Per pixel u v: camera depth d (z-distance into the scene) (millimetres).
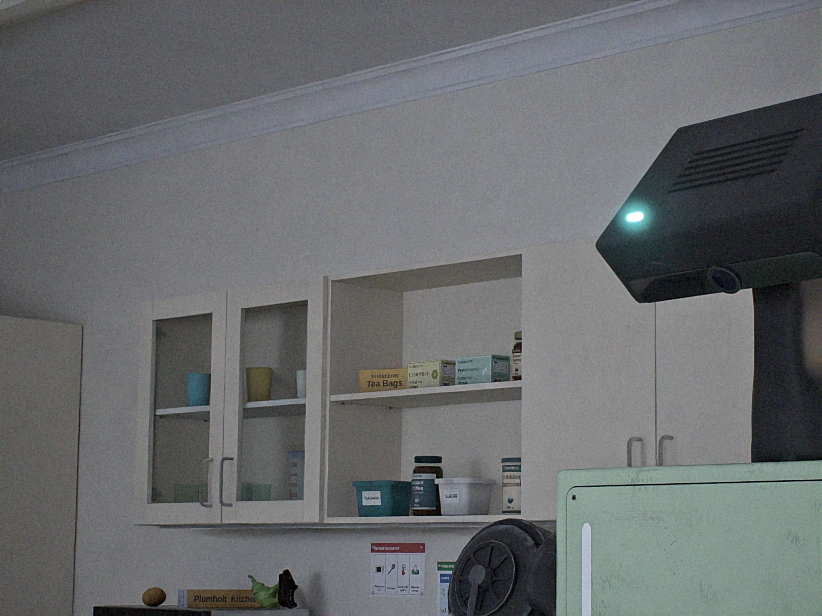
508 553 1357
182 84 5529
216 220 5882
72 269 6399
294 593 5453
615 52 4807
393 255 5310
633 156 4739
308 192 5591
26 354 6145
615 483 1267
